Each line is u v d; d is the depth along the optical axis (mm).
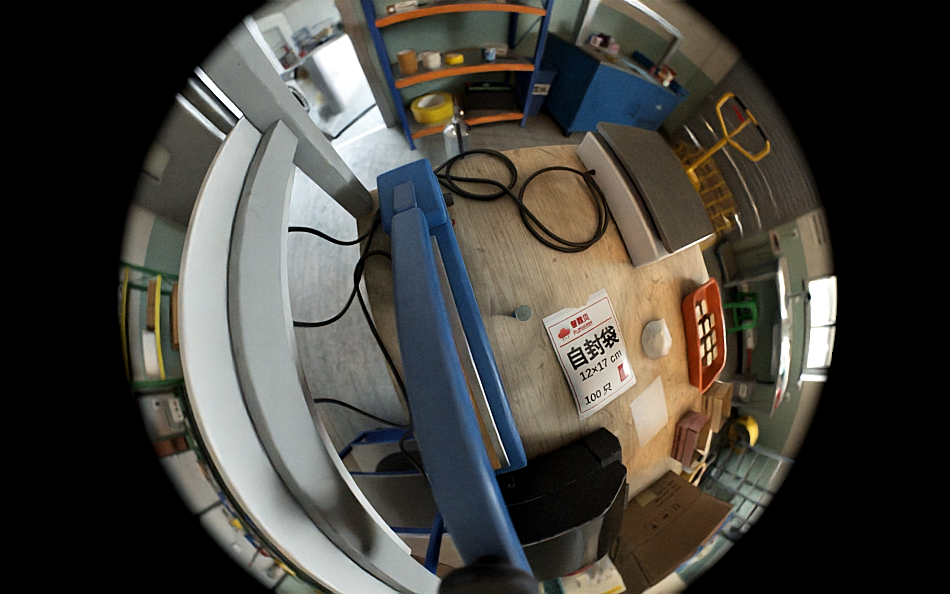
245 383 58
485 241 316
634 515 190
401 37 516
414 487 471
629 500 246
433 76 693
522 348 297
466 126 690
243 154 69
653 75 540
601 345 289
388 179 220
